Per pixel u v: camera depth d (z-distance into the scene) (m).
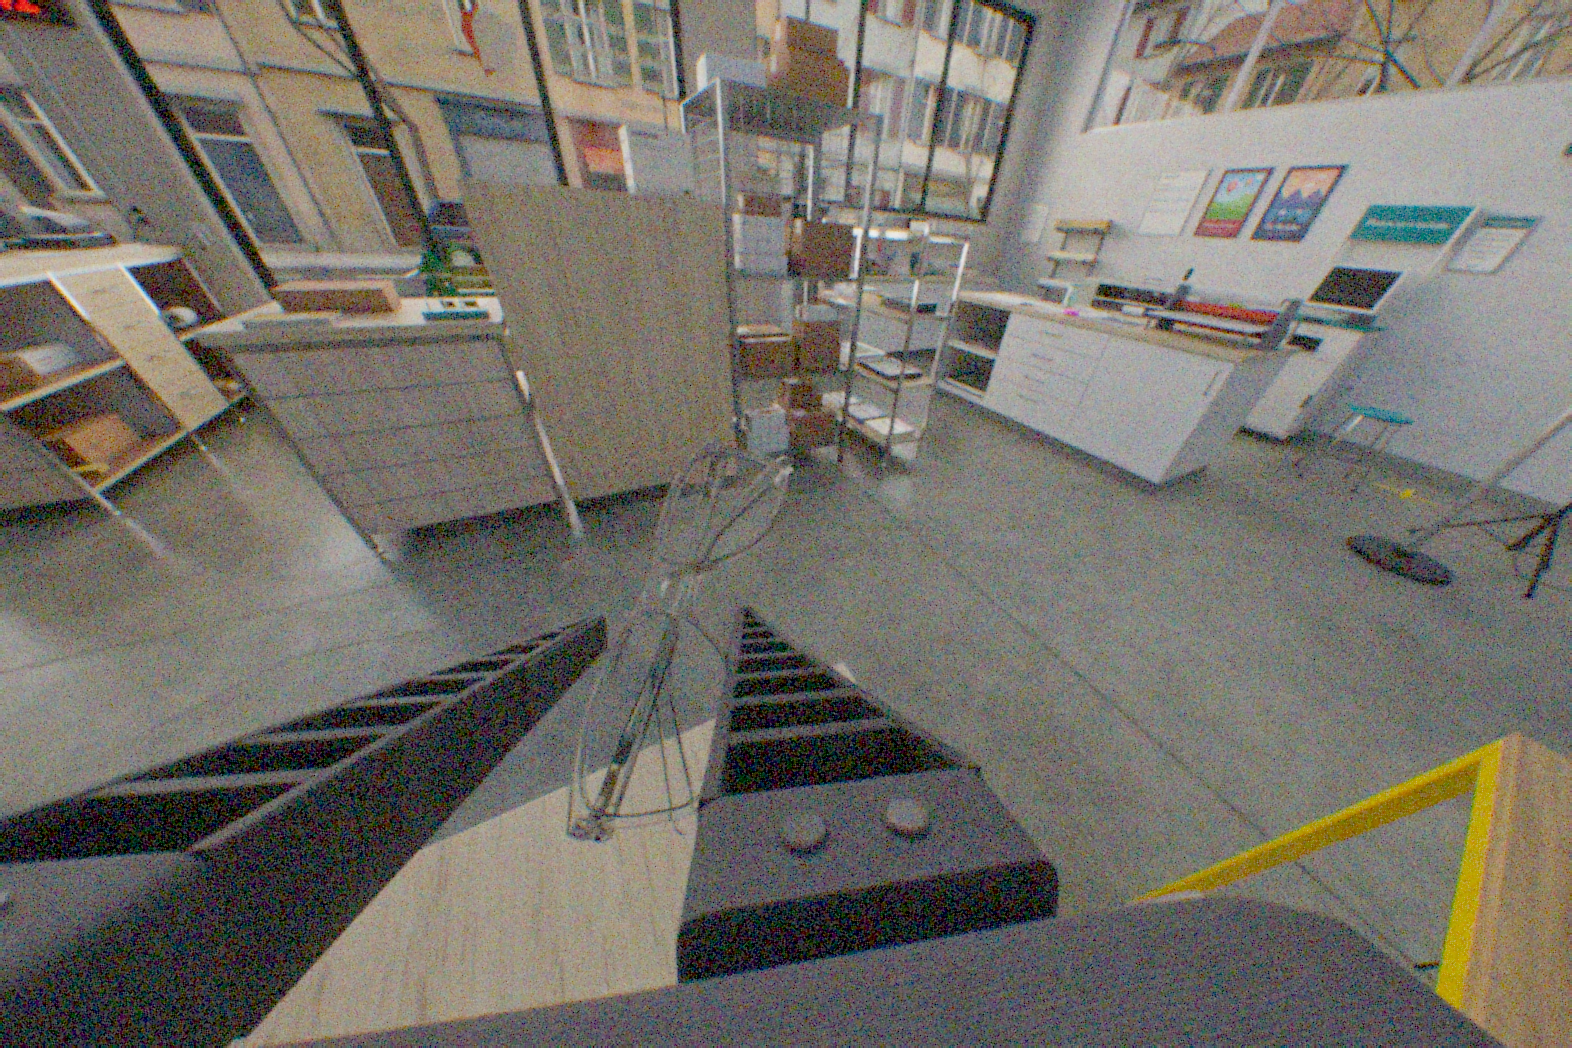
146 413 2.162
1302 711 1.399
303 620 1.440
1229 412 2.469
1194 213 3.920
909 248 4.990
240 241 2.713
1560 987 0.272
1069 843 1.047
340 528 1.855
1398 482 3.055
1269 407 3.477
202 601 1.473
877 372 2.567
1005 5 4.112
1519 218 2.555
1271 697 1.439
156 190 2.398
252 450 2.359
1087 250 4.798
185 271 2.564
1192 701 1.409
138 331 2.130
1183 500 2.594
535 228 1.401
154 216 2.442
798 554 1.921
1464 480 2.981
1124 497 2.575
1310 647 1.643
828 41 1.669
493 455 1.734
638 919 0.208
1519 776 0.396
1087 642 1.597
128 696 1.177
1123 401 2.598
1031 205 5.216
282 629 1.404
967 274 4.963
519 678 0.082
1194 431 2.351
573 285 1.538
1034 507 2.405
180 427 2.235
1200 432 2.411
